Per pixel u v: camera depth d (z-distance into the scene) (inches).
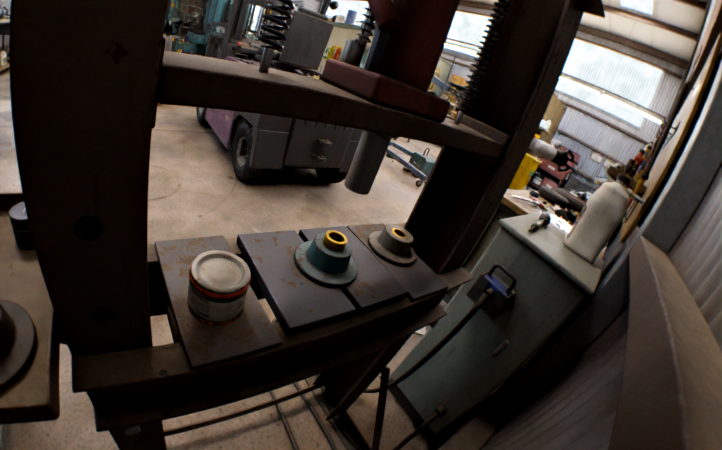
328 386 45.56
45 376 8.30
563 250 30.14
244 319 15.46
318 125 94.29
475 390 34.03
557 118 257.39
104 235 8.93
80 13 5.49
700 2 88.98
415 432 37.37
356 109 11.72
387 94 12.27
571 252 30.55
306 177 124.77
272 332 15.22
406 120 13.39
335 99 11.01
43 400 7.56
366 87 12.33
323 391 45.72
